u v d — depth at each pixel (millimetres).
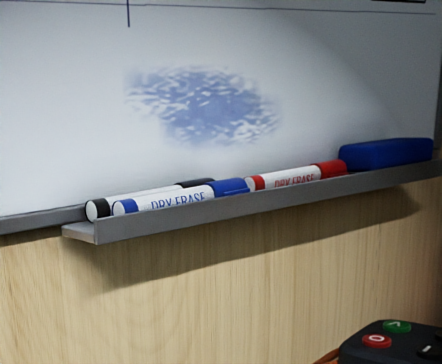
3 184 425
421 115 673
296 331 661
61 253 477
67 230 444
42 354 489
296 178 544
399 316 767
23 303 469
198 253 556
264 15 518
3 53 403
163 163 496
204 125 509
